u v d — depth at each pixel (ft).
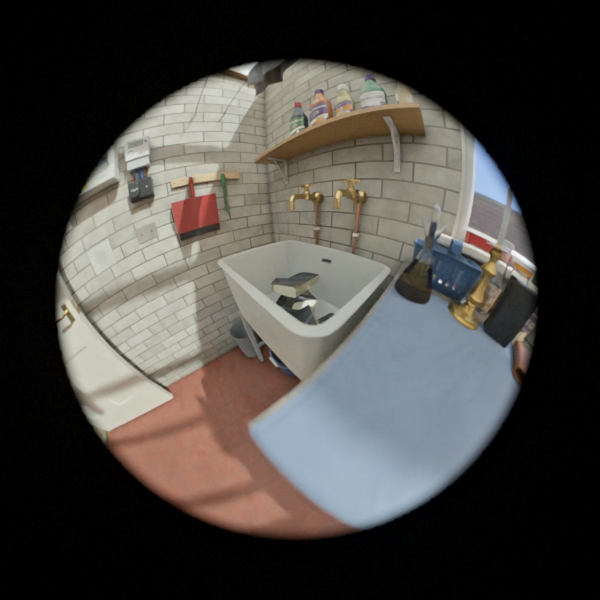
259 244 3.059
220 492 0.741
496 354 0.233
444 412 0.200
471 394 0.190
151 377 2.069
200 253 2.221
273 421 0.286
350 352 0.471
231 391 2.737
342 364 0.434
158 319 2.000
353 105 0.480
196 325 2.730
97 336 0.763
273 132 1.523
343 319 0.755
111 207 0.627
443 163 0.458
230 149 1.500
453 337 0.426
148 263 1.543
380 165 0.962
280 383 2.984
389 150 0.773
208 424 1.965
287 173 1.930
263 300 0.934
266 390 2.827
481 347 0.315
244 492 0.863
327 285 2.247
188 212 1.608
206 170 1.496
